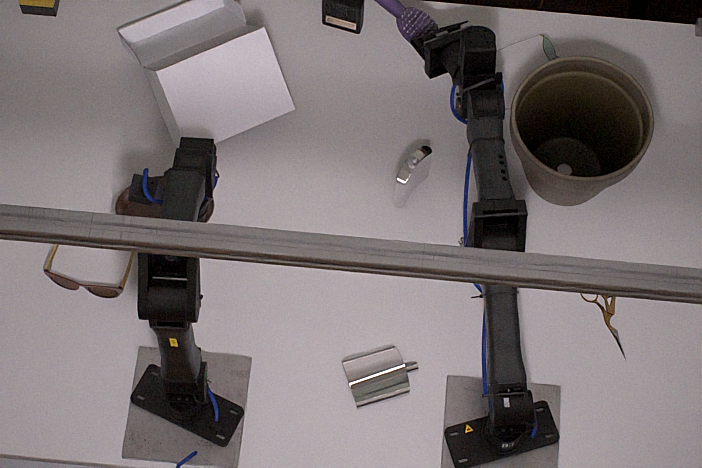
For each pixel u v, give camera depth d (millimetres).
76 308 2526
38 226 1528
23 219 1538
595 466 2425
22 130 2670
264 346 2503
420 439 2439
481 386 2464
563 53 2760
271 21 2778
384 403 2464
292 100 2707
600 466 2425
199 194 2195
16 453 2416
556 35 2777
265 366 2488
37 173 2634
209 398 2436
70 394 2461
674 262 2583
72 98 2700
